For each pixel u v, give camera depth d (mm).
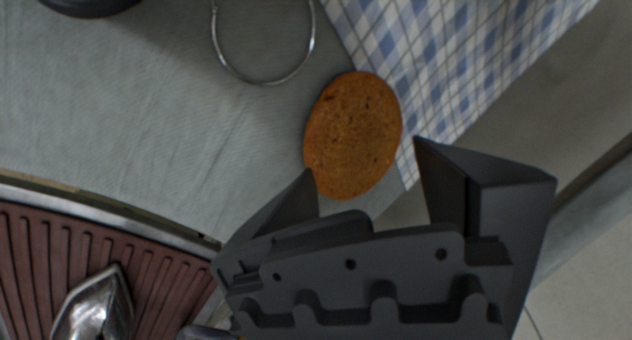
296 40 77
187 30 65
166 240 199
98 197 742
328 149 126
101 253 176
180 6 55
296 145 134
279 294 61
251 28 70
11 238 122
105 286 180
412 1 51
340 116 107
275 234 64
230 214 171
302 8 62
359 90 93
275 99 106
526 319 179
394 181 168
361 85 91
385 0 53
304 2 60
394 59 80
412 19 58
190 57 77
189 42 70
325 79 96
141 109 91
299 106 111
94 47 56
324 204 182
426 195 74
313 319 53
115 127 93
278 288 59
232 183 149
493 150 198
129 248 182
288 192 92
